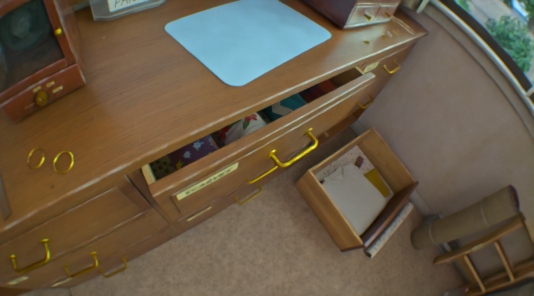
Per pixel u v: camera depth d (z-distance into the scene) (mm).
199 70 337
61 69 234
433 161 992
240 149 326
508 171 605
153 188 269
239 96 321
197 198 366
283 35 431
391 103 1111
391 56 661
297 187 1114
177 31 384
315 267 909
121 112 271
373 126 1277
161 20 402
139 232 480
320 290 846
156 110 283
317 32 467
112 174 228
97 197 264
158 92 300
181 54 352
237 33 407
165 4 441
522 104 483
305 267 904
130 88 296
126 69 314
